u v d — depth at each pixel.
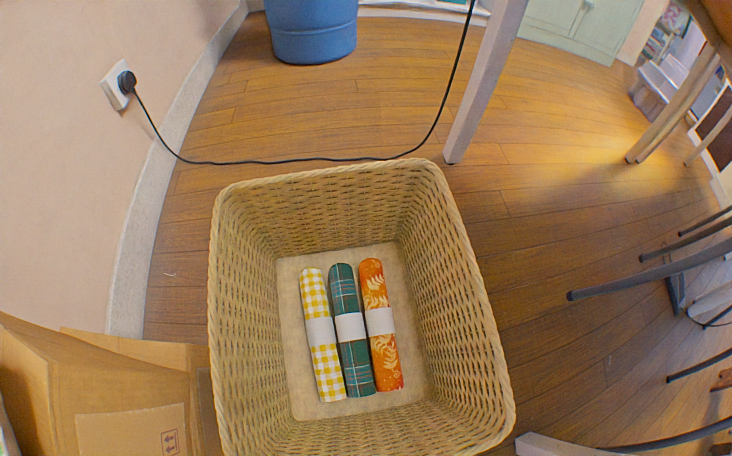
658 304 0.442
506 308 0.476
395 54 0.931
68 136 0.266
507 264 0.523
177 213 0.567
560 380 0.390
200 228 0.549
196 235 0.541
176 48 0.608
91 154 0.333
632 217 0.593
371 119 0.726
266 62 0.897
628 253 0.530
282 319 0.458
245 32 1.078
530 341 0.439
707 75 0.247
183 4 0.584
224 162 0.636
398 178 0.370
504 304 0.480
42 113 0.194
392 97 0.781
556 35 1.137
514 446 0.331
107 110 0.366
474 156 0.671
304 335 0.445
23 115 0.152
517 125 0.751
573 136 0.756
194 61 0.738
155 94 0.540
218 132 0.701
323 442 0.271
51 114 0.215
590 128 0.797
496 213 0.585
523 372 0.409
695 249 0.525
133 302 0.413
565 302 0.475
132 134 0.462
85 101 0.296
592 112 0.864
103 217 0.370
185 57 0.672
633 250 0.535
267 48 0.963
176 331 0.434
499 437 0.183
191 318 0.450
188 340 0.428
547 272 0.512
